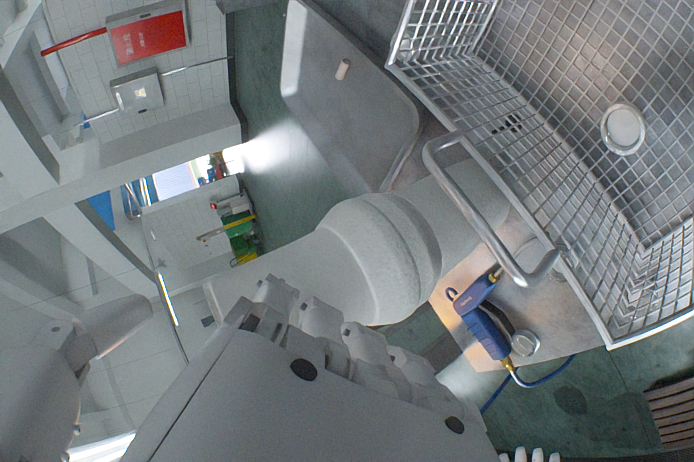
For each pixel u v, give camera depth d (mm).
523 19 213
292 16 521
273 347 54
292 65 613
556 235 245
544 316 271
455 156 346
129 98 3585
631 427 536
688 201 114
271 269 204
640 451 416
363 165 530
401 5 335
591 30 158
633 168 160
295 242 235
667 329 504
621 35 139
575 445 843
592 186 188
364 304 204
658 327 77
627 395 618
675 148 121
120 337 68
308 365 52
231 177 6785
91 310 66
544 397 1103
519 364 315
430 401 58
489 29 244
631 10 122
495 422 1517
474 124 306
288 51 582
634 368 618
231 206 6515
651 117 136
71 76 2940
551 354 263
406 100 334
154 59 3579
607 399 719
